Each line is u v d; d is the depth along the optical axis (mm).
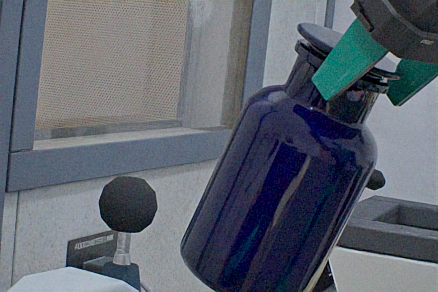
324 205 747
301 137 731
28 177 1115
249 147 750
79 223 1241
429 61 705
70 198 1214
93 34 2093
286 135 733
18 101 1077
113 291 898
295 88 753
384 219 1770
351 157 739
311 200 742
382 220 1756
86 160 1224
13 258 1124
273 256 754
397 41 672
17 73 1071
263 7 1660
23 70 1077
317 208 746
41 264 1175
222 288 766
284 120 737
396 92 779
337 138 736
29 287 877
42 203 1160
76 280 898
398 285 1598
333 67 714
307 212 745
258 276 759
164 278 1482
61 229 1205
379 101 2037
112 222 1037
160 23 2033
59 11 2122
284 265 759
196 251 779
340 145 735
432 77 760
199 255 776
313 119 738
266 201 744
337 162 735
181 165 1480
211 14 1666
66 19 2116
